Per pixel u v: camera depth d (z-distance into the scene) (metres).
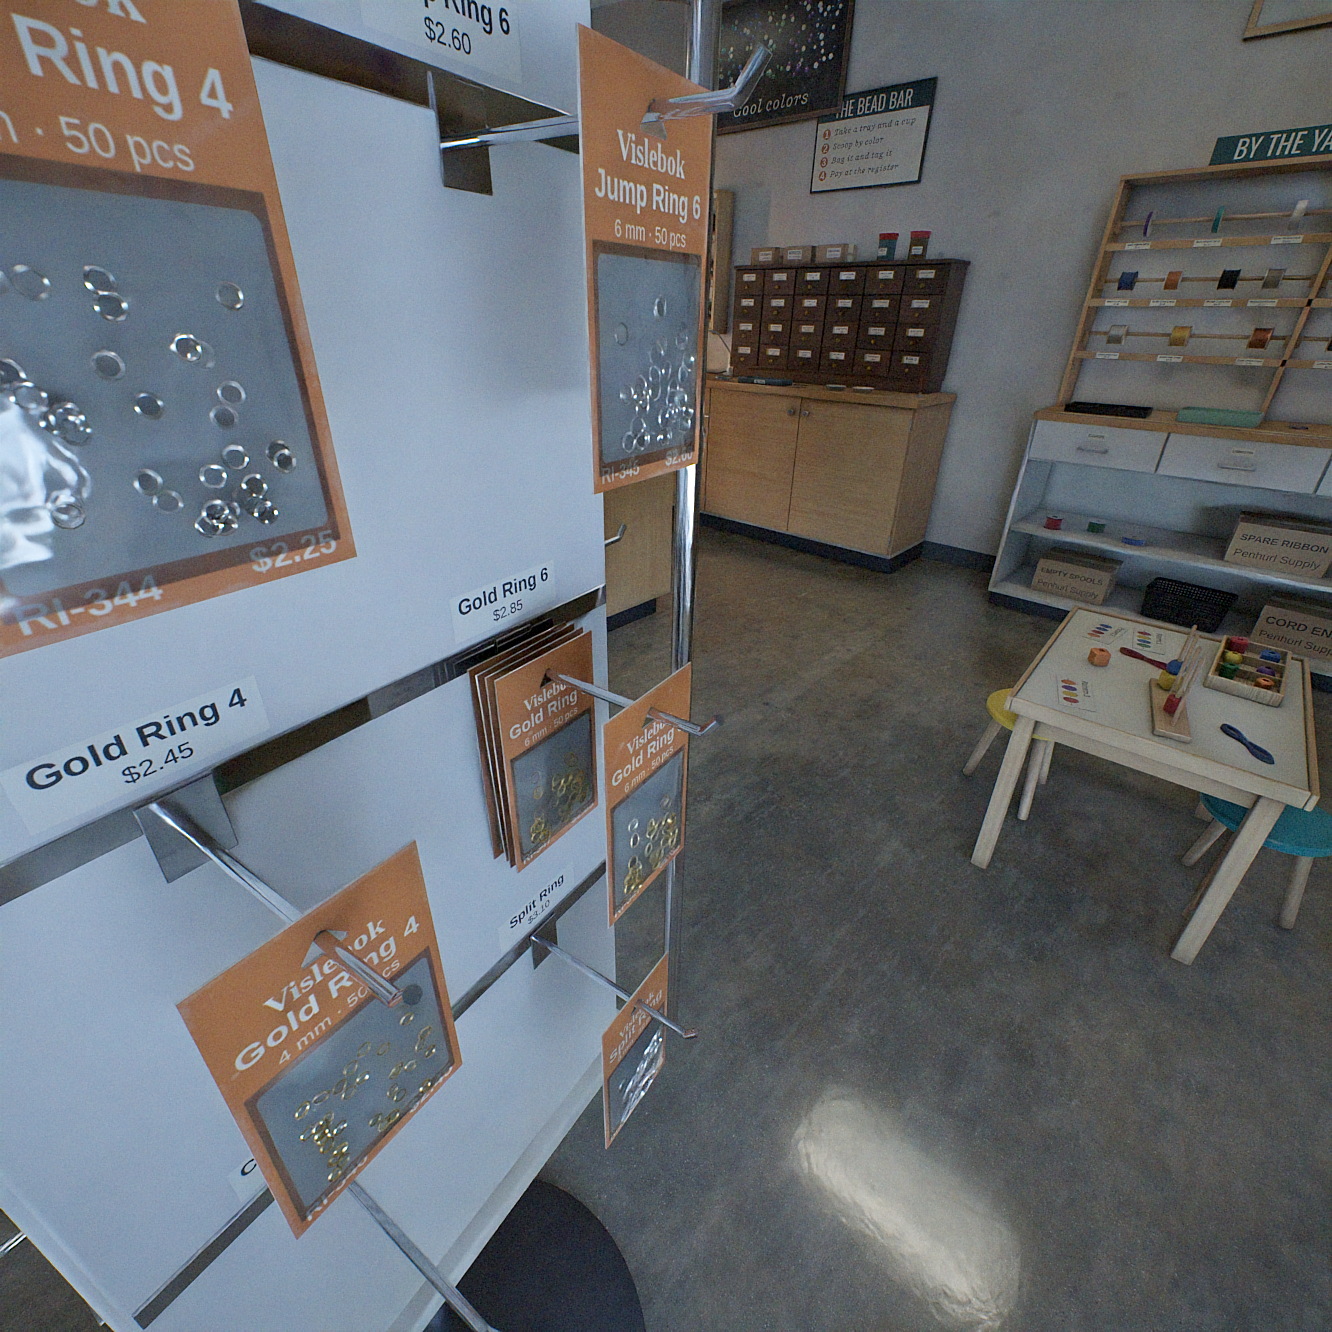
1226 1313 0.942
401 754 0.278
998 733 2.240
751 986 1.377
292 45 0.177
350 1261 0.344
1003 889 1.626
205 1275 0.269
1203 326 2.742
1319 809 1.482
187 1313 0.266
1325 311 2.508
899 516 3.442
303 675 0.231
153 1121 0.231
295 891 0.253
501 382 0.267
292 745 0.233
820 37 3.313
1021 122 2.921
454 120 0.218
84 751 0.183
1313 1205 1.059
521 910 0.384
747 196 3.849
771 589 3.377
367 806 0.270
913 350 3.316
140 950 0.211
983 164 3.060
